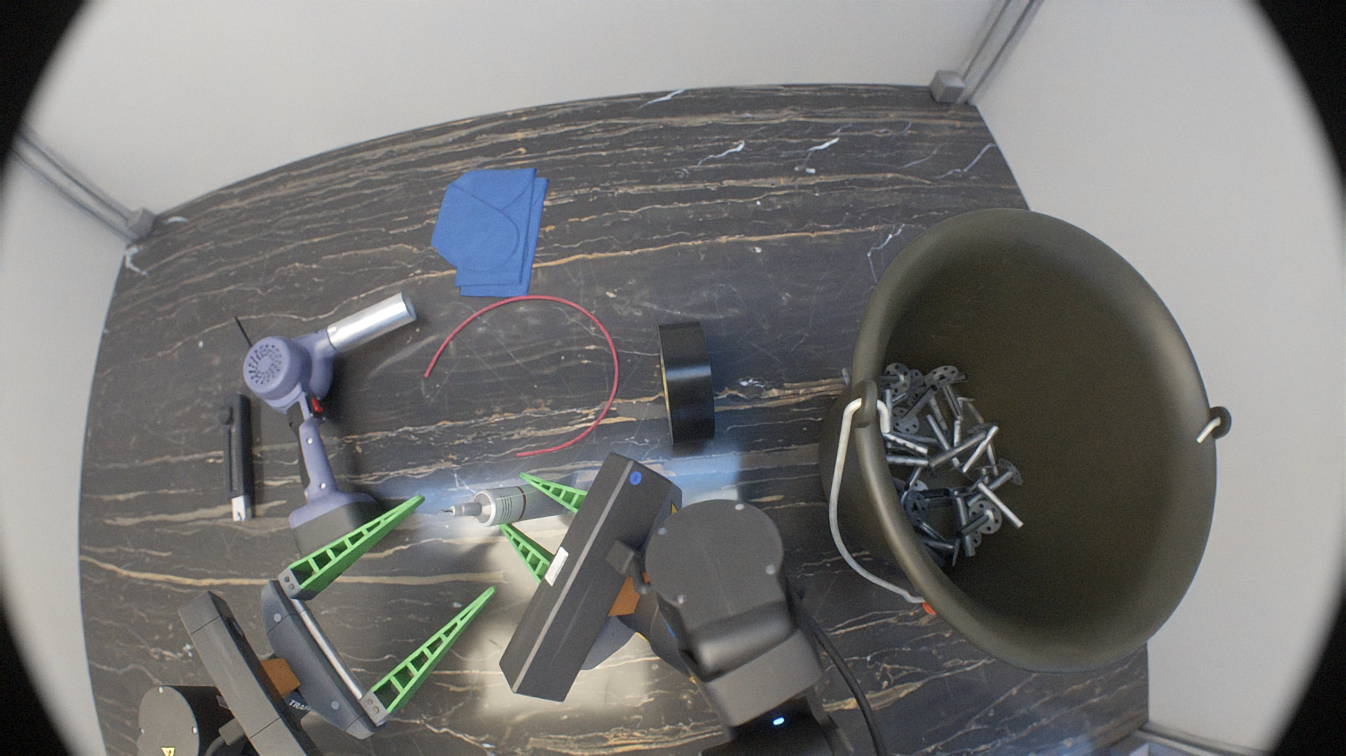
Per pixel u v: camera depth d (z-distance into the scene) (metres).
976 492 0.438
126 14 0.265
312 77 0.480
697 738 0.404
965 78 0.604
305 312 0.529
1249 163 0.245
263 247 0.560
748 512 0.199
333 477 0.433
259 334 0.522
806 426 0.490
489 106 0.603
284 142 0.563
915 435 0.467
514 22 0.486
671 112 0.613
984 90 0.600
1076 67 0.425
